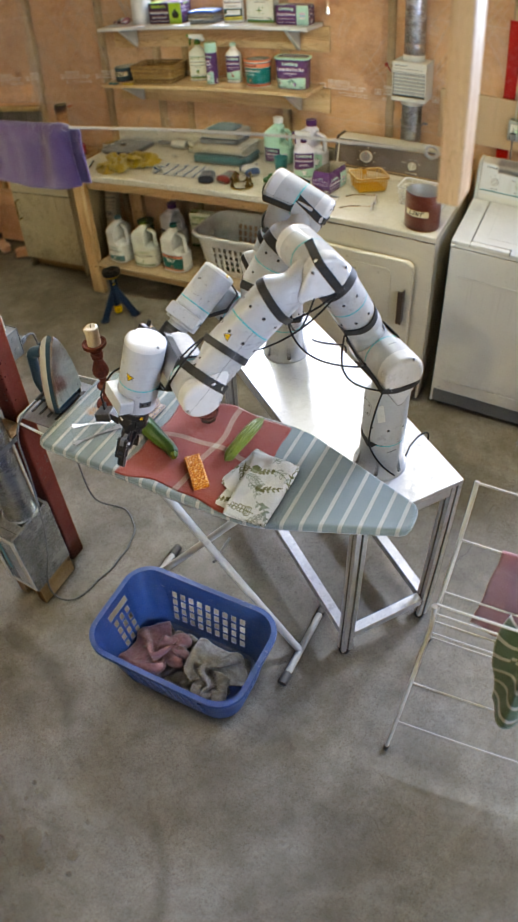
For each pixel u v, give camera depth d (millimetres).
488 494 2794
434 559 2114
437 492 1842
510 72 2648
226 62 3167
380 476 1876
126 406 1534
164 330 1819
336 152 3127
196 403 1460
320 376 2232
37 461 2287
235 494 1689
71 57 3698
